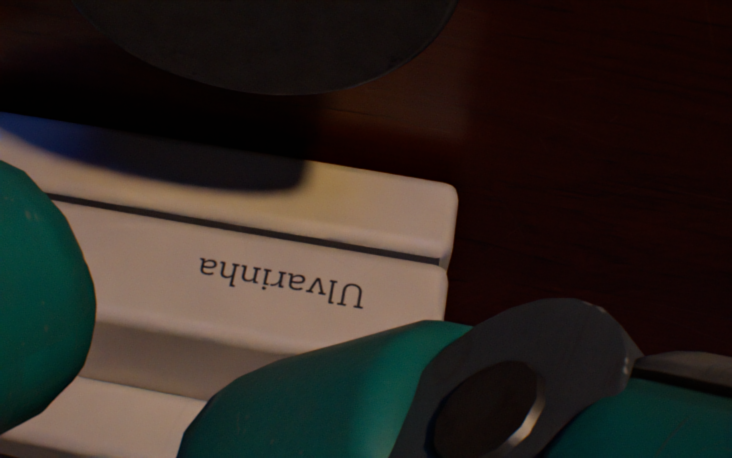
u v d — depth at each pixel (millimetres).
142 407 296
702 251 325
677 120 281
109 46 288
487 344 64
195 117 307
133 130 316
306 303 280
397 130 300
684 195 305
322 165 303
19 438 290
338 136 306
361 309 280
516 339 63
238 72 235
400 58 225
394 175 303
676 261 330
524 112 288
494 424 58
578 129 290
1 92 309
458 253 343
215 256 284
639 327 363
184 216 293
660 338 367
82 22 282
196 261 283
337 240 293
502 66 275
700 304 347
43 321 75
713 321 354
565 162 301
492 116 291
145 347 283
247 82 237
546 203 317
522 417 57
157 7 222
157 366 290
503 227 329
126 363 292
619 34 260
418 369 67
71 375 80
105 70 296
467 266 348
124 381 301
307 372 71
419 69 280
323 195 297
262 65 232
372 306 281
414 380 66
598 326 59
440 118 294
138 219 289
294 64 230
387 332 72
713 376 52
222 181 297
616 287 346
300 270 284
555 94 280
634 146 292
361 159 312
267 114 302
